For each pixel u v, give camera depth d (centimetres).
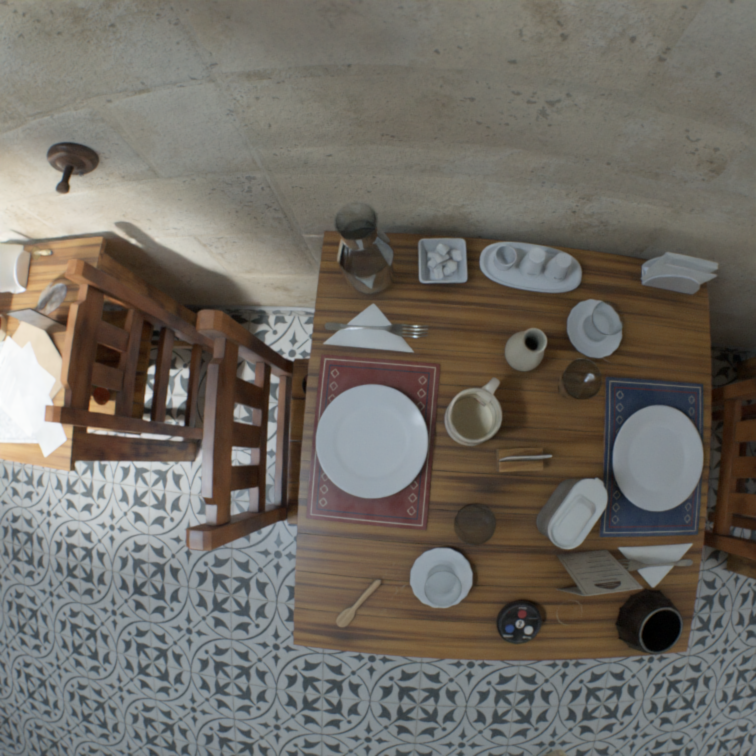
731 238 88.8
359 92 60.7
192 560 171.2
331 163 79.8
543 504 97.4
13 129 58.2
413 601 96.0
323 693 166.6
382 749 164.4
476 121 66.0
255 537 171.8
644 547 96.0
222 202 93.8
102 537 171.9
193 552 171.4
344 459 97.3
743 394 107.2
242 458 174.2
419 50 51.8
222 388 89.0
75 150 66.6
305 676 167.3
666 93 52.5
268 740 164.8
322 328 100.7
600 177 76.7
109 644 168.1
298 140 72.9
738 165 64.1
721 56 42.8
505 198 88.5
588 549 96.6
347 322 100.8
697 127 57.8
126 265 129.4
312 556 96.9
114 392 131.2
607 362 99.7
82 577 170.5
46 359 99.2
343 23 47.2
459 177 82.8
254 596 170.0
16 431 98.2
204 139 70.9
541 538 96.8
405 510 97.2
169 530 172.1
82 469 174.3
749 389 104.7
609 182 77.8
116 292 104.2
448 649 95.1
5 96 49.3
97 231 104.1
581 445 98.3
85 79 51.0
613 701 165.0
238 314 178.6
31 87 49.2
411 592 96.2
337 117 66.6
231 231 108.4
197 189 87.8
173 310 148.9
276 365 119.9
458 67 54.5
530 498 97.5
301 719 165.7
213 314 83.5
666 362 99.6
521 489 97.7
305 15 45.6
